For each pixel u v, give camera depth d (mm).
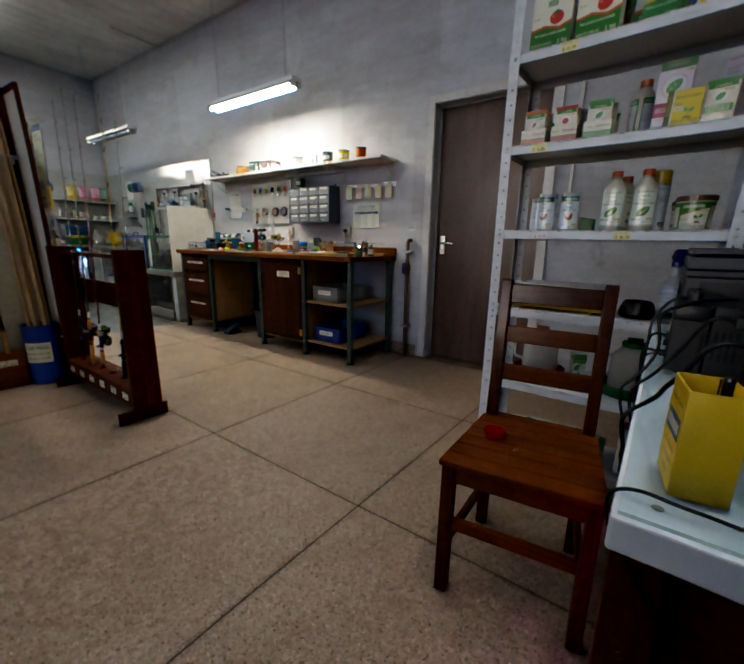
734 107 1215
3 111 2589
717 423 401
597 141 1338
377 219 3642
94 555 1313
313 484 1715
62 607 1135
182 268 4636
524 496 1011
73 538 1386
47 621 1096
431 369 3301
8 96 2529
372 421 2329
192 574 1242
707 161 2266
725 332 797
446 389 2858
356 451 1993
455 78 2991
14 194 2629
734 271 890
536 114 1449
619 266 2606
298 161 3882
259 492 1652
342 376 3090
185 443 2033
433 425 2292
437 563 1180
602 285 1591
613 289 1164
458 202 3277
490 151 3048
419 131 3242
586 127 1360
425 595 1183
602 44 1352
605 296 1176
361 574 1253
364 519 1504
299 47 3790
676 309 836
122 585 1202
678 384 453
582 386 1241
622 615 491
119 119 6027
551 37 1377
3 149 2578
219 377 3011
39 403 2488
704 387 460
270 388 2811
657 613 468
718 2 1125
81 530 1423
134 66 5503
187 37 4726
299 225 4243
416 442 2094
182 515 1504
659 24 1199
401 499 1626
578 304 1221
